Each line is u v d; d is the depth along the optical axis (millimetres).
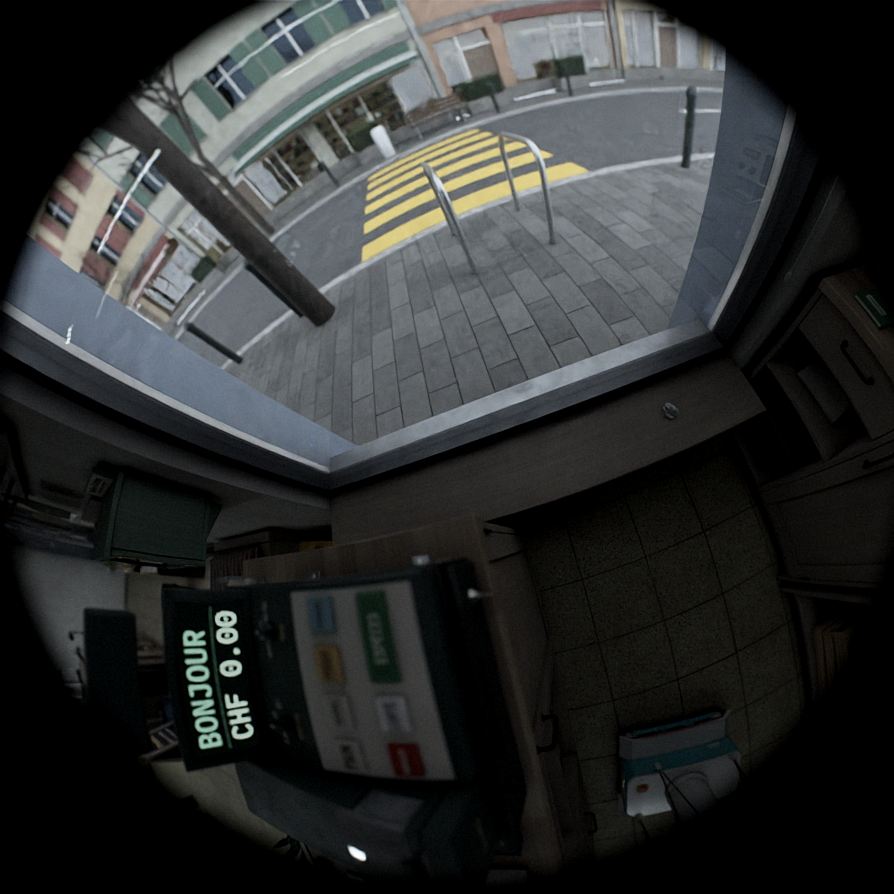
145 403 442
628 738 588
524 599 704
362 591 282
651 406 799
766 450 804
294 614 279
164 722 897
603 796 520
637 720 669
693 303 833
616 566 1003
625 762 528
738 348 680
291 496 932
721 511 894
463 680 240
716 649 671
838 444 411
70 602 1640
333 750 190
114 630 140
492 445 959
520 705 280
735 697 526
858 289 236
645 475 1100
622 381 811
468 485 933
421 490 989
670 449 727
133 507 461
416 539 438
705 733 455
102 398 352
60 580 1626
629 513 1068
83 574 2068
